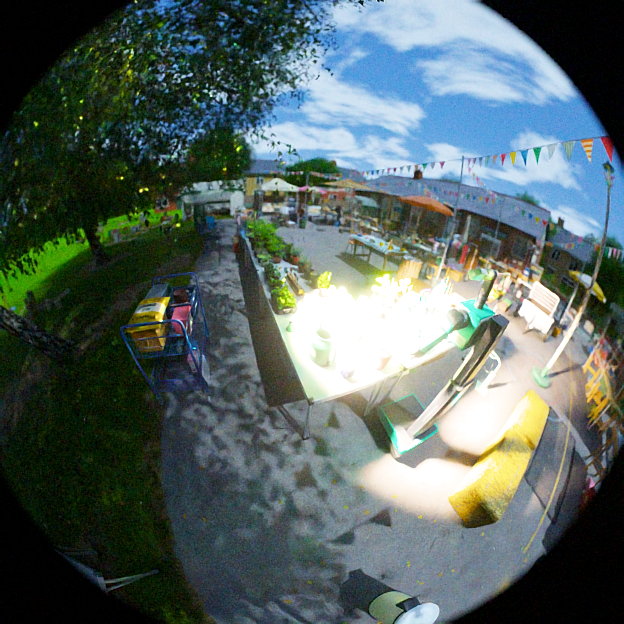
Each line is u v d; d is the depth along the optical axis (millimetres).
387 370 1177
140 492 665
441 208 5460
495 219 7058
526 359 2059
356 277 4350
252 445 1274
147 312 1153
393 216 13893
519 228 5767
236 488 949
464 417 1427
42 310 1907
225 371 1891
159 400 1365
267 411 1566
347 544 619
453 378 880
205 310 2788
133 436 1038
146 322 1041
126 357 1748
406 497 881
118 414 1145
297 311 1699
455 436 1266
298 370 1148
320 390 1033
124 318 2348
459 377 832
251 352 2172
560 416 845
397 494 918
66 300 2444
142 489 694
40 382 831
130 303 2716
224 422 1409
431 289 3101
